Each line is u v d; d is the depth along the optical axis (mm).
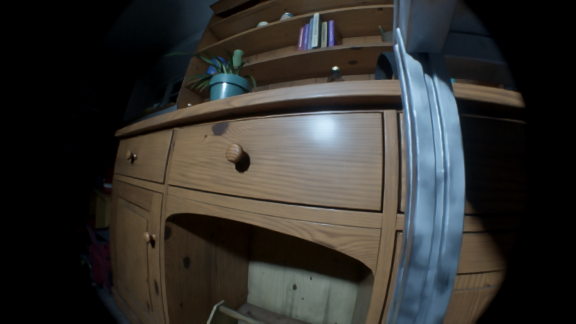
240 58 871
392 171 247
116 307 473
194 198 373
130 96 1869
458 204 99
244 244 748
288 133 311
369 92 248
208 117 388
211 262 556
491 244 169
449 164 106
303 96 285
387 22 650
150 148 478
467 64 114
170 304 376
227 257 638
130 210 496
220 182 346
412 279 102
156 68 1775
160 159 443
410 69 126
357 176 260
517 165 166
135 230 464
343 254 649
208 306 515
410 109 129
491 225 176
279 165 307
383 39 603
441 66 116
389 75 383
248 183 322
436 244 105
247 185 322
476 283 171
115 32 1176
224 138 362
